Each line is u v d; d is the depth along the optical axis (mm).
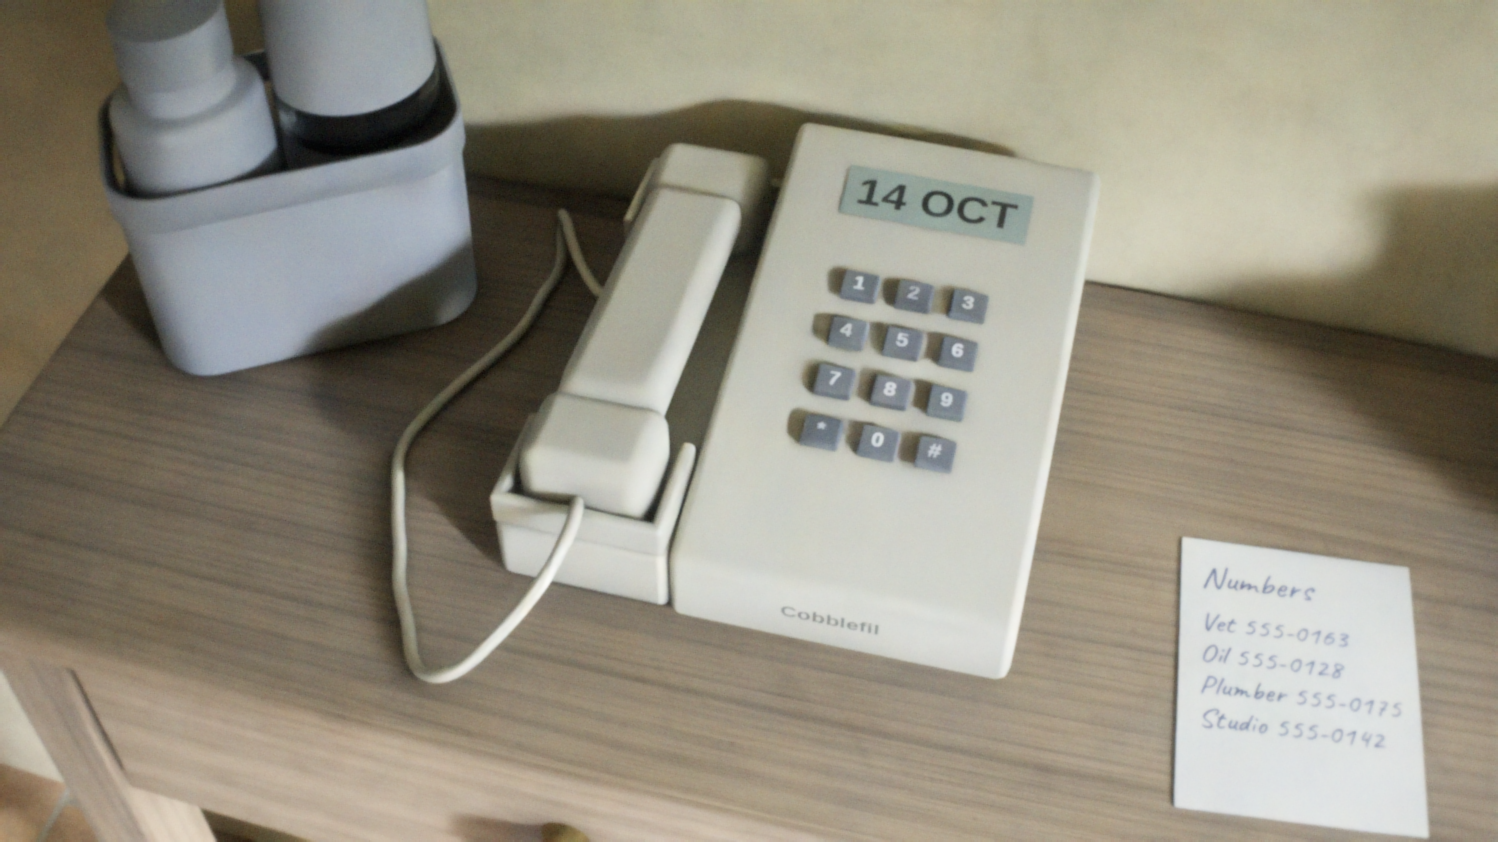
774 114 731
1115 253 739
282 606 614
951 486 606
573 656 602
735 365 635
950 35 680
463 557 632
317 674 594
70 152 856
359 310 695
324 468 661
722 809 563
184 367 692
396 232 673
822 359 635
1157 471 669
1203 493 661
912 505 603
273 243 655
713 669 600
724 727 583
